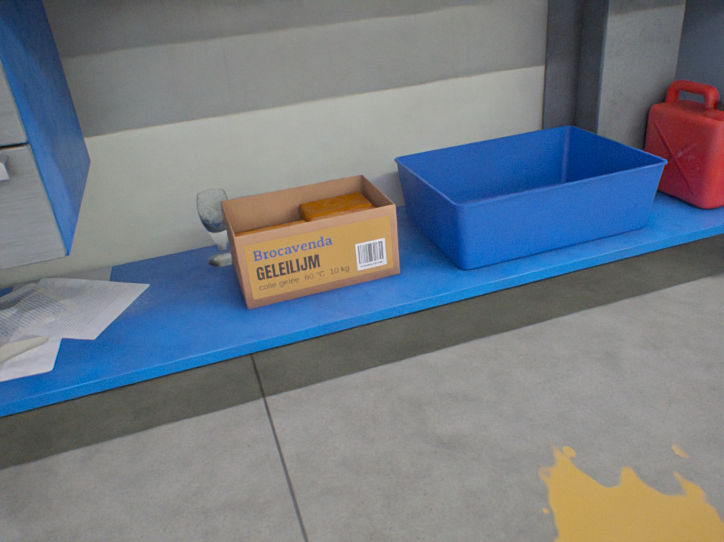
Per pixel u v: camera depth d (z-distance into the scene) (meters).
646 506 0.989
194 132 1.505
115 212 1.525
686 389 1.224
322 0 1.471
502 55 1.675
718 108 1.411
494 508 1.011
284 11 1.454
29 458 1.210
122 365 1.112
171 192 1.548
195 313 1.253
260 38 1.462
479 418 1.201
